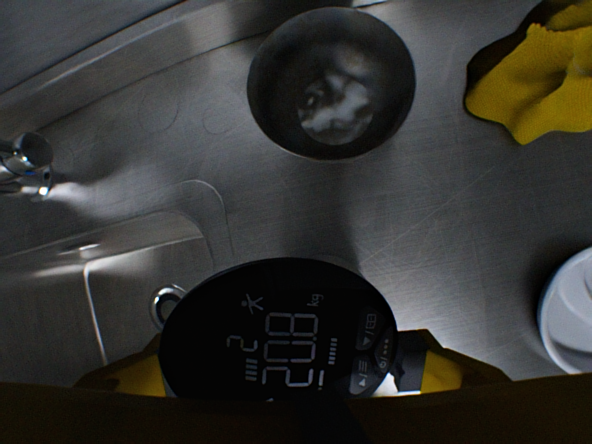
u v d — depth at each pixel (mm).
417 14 201
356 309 93
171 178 248
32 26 173
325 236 225
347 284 92
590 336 185
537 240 194
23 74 213
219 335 84
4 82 216
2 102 225
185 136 243
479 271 205
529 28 151
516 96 176
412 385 99
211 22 199
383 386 223
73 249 312
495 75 173
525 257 197
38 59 203
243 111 232
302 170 226
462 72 198
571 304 185
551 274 185
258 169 232
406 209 213
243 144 234
